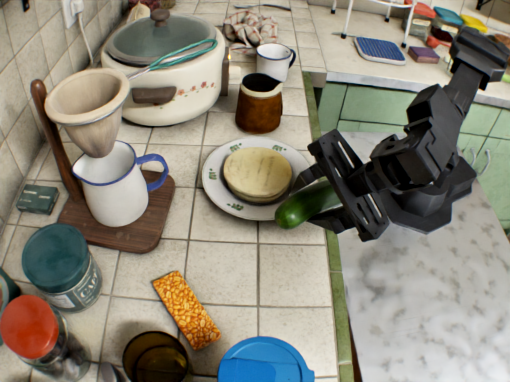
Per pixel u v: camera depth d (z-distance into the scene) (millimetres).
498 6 1251
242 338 490
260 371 344
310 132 783
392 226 820
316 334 501
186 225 606
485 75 494
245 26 965
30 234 559
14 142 590
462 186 875
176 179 669
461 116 427
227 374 336
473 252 784
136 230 572
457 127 418
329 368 467
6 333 328
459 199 892
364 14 1318
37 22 604
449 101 420
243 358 353
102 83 479
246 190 615
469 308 687
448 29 1199
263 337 368
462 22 1167
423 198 793
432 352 624
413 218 828
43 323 347
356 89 1078
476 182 940
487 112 1120
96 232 561
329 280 562
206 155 714
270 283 550
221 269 559
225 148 704
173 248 576
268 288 545
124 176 513
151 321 492
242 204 624
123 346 462
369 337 645
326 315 521
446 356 617
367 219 480
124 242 555
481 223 844
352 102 1114
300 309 526
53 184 636
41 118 459
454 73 480
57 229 472
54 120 406
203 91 709
